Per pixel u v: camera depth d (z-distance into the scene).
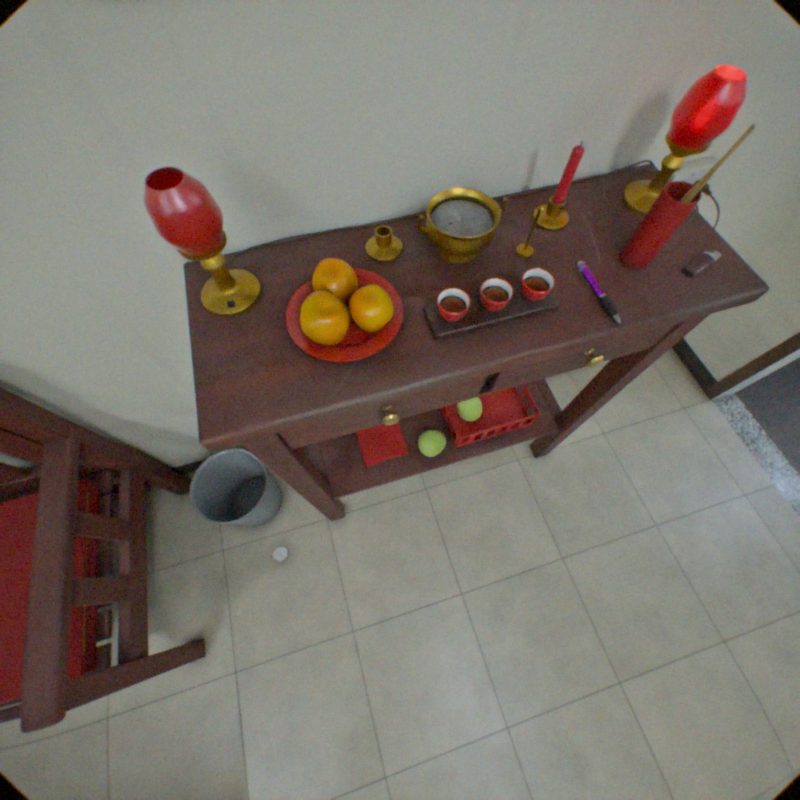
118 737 1.200
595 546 1.442
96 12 0.421
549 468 1.572
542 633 1.321
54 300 0.712
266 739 1.198
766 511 1.498
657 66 0.663
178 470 1.513
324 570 1.407
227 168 0.600
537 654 1.294
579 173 0.815
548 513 1.495
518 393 1.385
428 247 0.711
